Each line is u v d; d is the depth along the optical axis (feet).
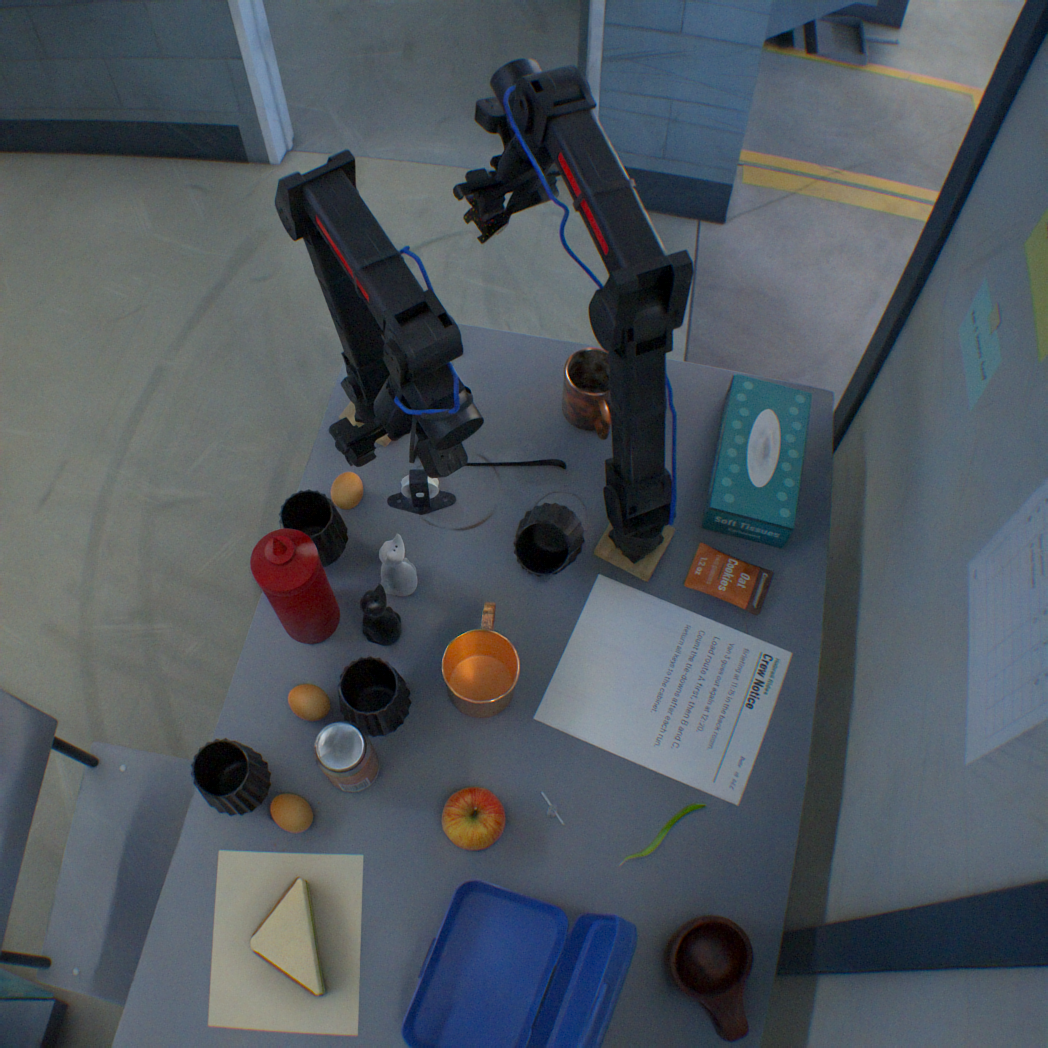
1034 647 2.188
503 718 3.761
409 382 3.257
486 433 4.408
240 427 7.491
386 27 9.941
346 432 3.595
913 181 8.090
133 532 7.142
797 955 3.435
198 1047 3.244
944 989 2.171
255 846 3.616
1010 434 2.593
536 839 3.513
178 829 4.576
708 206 7.882
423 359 3.094
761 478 3.912
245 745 3.635
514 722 3.748
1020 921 1.836
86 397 7.826
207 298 8.196
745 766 3.535
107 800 4.681
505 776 3.647
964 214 3.208
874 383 4.319
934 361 3.437
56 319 8.309
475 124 8.943
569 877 3.426
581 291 7.780
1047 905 1.743
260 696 3.918
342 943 3.395
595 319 3.146
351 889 3.494
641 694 3.734
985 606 2.577
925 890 2.503
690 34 6.390
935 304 3.494
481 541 4.148
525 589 4.017
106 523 7.208
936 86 8.766
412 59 9.582
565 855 3.469
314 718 3.750
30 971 5.617
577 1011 2.973
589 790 3.579
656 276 2.941
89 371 7.959
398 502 4.286
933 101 8.650
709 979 3.120
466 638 3.704
